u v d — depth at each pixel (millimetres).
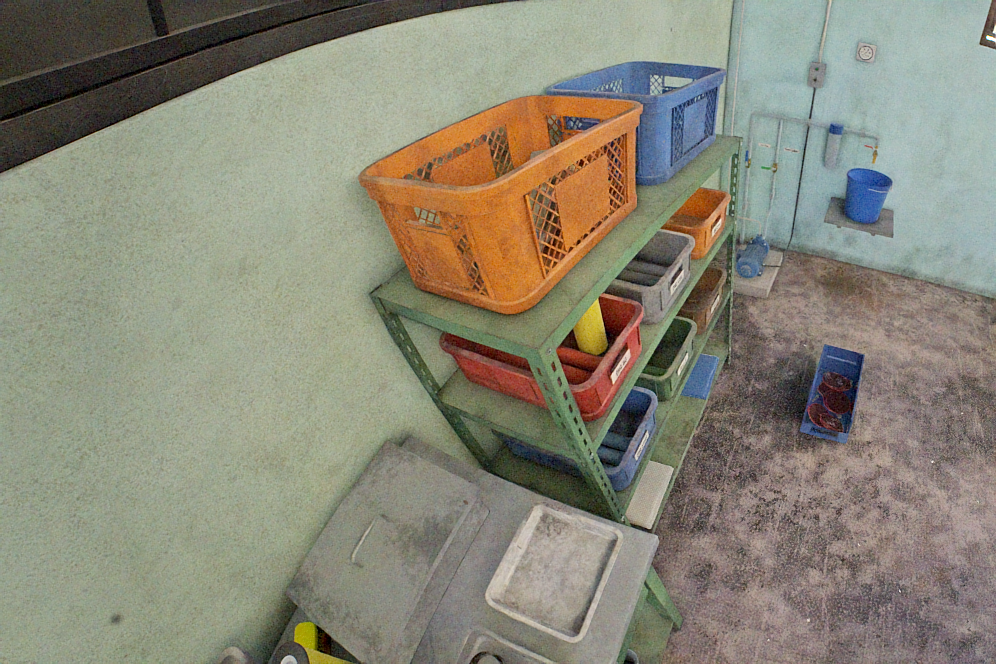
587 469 825
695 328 1422
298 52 313
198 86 196
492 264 549
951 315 2793
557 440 803
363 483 544
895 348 2458
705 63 1961
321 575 398
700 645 1194
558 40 930
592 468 827
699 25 1741
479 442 1010
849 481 1776
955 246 2834
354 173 501
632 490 1097
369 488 543
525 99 800
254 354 358
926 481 1827
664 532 1470
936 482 1830
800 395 2090
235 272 309
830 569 1474
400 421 716
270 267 372
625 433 1205
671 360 1452
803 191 2750
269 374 389
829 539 1566
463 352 761
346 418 566
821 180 2681
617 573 655
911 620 1359
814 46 2138
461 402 808
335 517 478
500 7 693
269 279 374
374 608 407
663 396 1314
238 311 322
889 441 1965
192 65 176
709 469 1708
